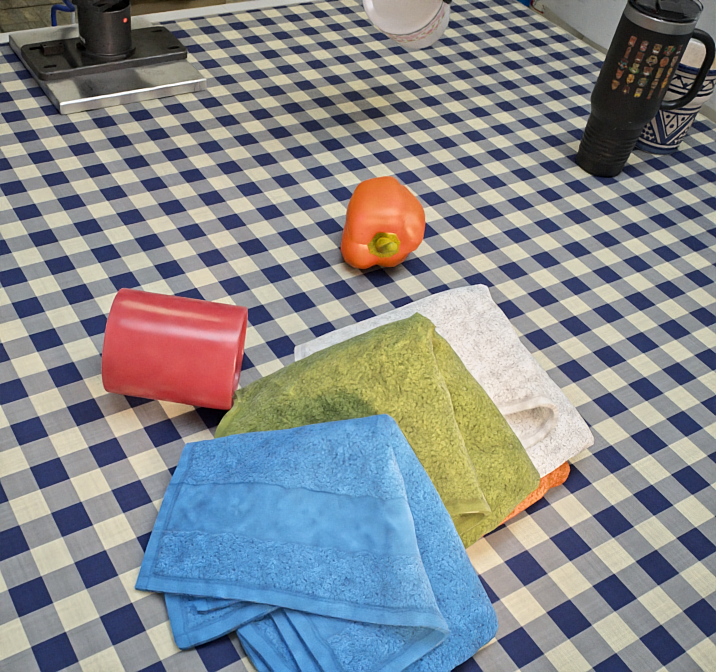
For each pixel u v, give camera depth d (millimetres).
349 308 773
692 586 602
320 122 1003
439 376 590
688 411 726
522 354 648
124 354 615
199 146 938
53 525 581
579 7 1263
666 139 1017
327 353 627
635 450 688
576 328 788
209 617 536
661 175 1002
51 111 956
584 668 549
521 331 776
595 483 659
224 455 599
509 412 632
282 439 587
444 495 574
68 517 586
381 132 1002
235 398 648
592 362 757
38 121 938
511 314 792
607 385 738
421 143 994
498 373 645
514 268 842
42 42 995
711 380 757
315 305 771
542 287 826
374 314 771
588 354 764
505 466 592
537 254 863
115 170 888
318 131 988
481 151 996
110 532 582
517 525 623
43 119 942
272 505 557
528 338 770
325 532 552
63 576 555
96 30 977
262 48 1123
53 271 765
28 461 616
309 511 557
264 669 516
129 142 928
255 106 1013
